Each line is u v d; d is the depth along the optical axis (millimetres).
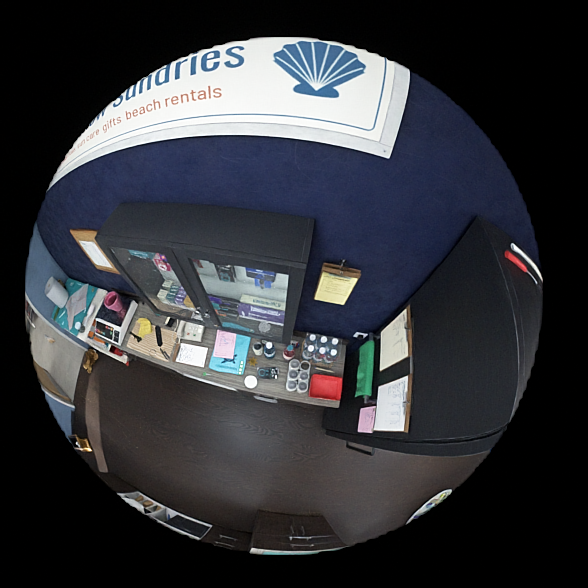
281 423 2074
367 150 454
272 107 410
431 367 638
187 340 1553
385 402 883
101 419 1833
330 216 700
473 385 405
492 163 324
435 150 406
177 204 749
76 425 1650
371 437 941
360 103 358
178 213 722
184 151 559
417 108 324
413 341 804
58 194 686
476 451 267
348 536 1272
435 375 601
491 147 270
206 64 286
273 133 465
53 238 1124
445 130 339
